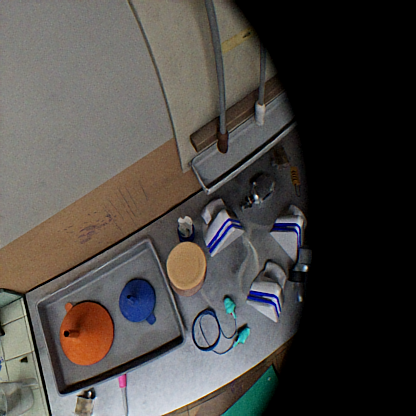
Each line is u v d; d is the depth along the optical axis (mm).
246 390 846
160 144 462
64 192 527
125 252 686
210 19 194
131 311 640
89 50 296
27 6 242
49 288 845
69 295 794
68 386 709
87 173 494
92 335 666
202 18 232
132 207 628
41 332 819
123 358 641
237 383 901
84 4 244
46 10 248
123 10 250
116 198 582
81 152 447
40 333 820
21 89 332
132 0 225
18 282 836
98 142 434
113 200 585
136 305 625
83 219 622
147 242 657
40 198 526
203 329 528
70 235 670
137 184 555
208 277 555
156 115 401
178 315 552
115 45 292
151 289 637
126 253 685
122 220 669
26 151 423
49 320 810
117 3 242
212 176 470
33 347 831
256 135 402
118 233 724
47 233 637
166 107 388
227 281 517
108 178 518
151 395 561
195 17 233
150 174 534
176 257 463
